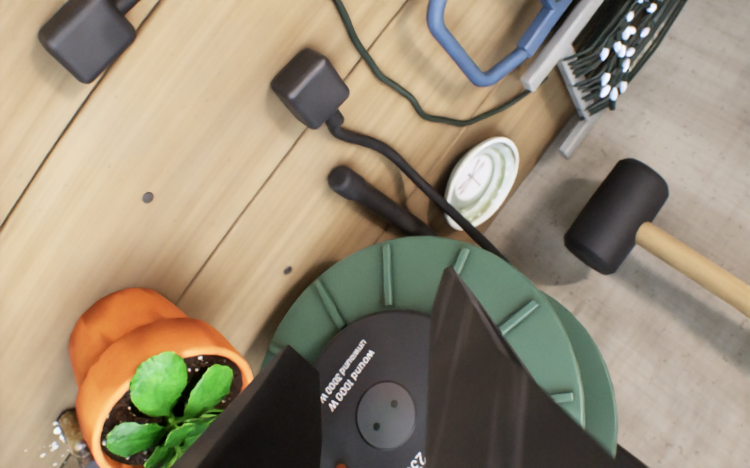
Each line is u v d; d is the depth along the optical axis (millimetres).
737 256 550
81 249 385
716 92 611
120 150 369
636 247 604
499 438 60
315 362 461
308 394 127
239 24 376
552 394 373
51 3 298
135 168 382
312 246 524
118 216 391
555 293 630
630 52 581
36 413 424
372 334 443
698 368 536
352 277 481
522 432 59
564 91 649
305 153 466
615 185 560
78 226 375
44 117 327
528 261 657
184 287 457
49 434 442
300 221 500
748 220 555
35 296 379
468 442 62
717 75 616
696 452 512
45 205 354
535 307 396
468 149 592
